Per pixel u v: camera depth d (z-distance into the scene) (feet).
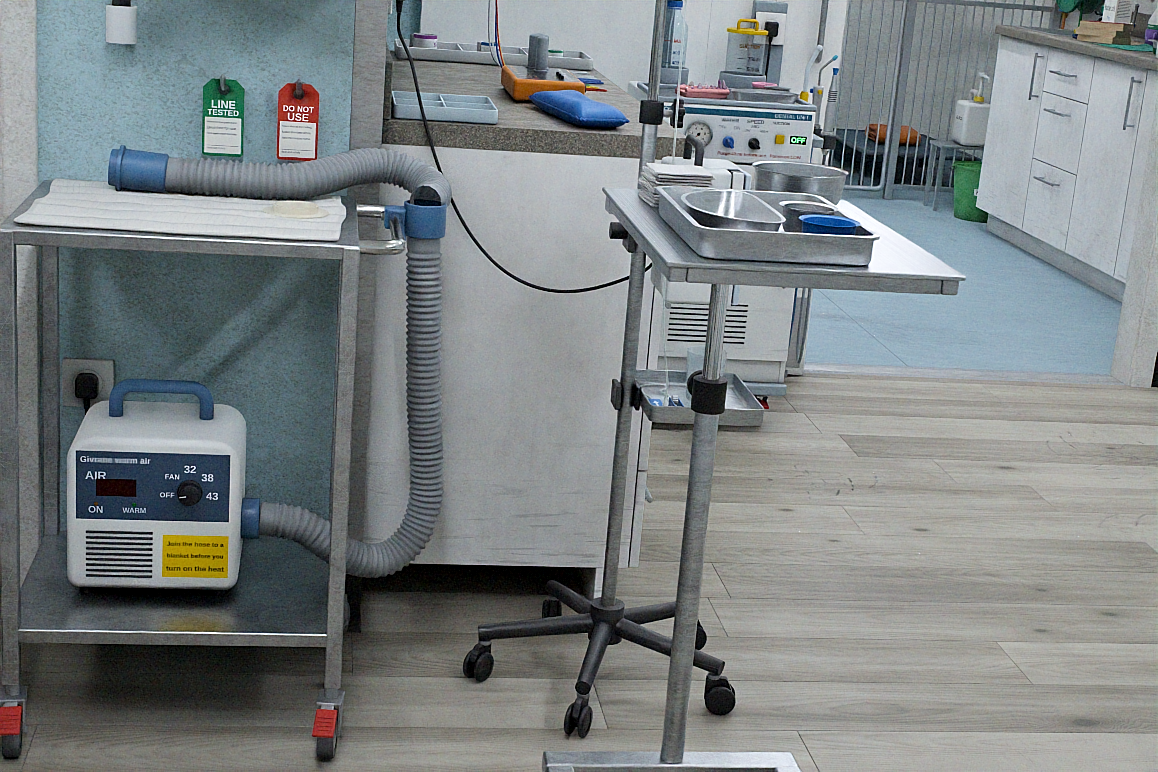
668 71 14.766
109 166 8.717
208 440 8.650
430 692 9.491
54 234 7.832
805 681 10.004
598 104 10.045
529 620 9.679
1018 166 23.992
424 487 9.379
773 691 9.840
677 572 11.484
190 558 8.777
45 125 9.147
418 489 9.398
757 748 9.154
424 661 9.864
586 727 9.117
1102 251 21.310
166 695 9.214
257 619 8.665
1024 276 22.351
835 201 7.303
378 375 10.047
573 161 9.846
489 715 9.281
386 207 8.983
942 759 9.197
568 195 9.897
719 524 12.443
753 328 14.396
